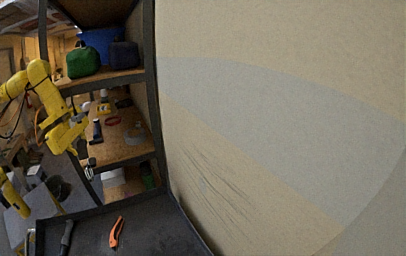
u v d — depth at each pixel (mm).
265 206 260
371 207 86
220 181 385
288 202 212
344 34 102
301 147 181
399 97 68
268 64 198
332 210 145
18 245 232
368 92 98
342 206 132
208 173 433
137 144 812
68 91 461
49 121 311
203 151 427
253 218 298
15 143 1376
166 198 731
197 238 529
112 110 1238
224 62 272
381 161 91
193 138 464
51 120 312
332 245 122
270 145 227
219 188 398
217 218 457
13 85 236
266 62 199
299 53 155
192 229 550
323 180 157
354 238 78
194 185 558
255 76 222
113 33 942
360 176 113
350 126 121
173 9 390
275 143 218
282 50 173
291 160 198
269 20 173
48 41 3509
